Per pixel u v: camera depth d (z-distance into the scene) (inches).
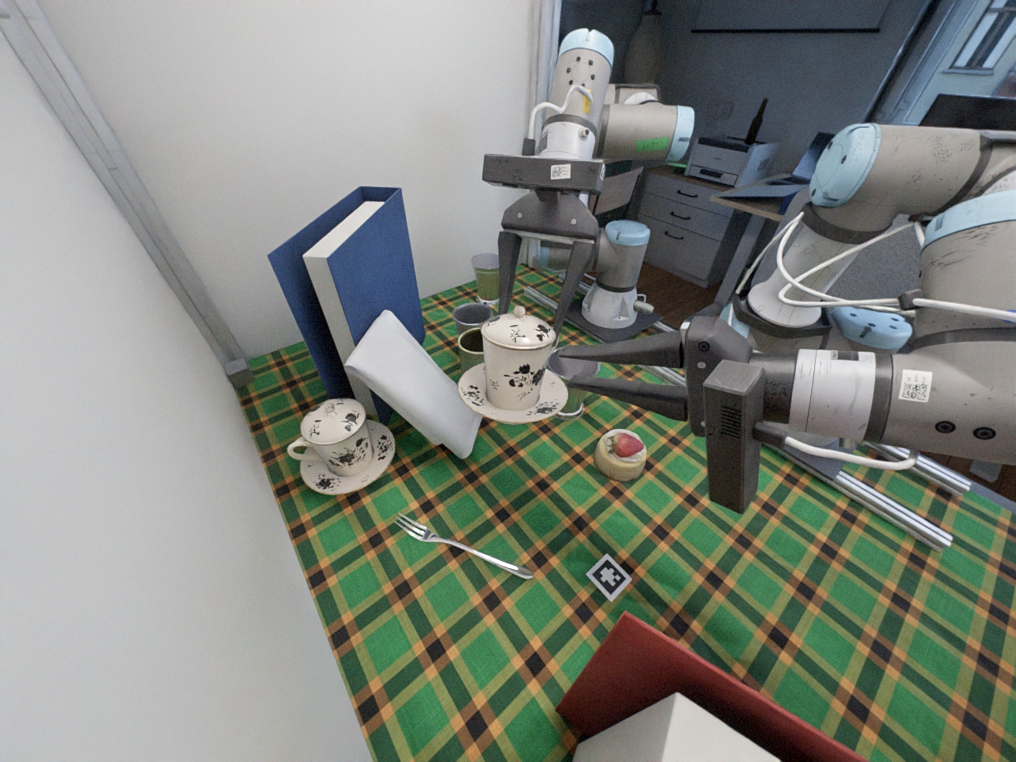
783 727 5.86
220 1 20.04
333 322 21.01
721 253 98.45
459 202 35.40
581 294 39.70
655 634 6.39
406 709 14.96
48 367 6.87
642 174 122.98
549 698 15.26
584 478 22.98
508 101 33.14
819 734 5.48
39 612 4.29
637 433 25.68
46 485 5.37
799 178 81.93
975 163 13.11
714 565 19.24
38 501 5.08
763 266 49.09
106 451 7.30
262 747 7.28
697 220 97.26
